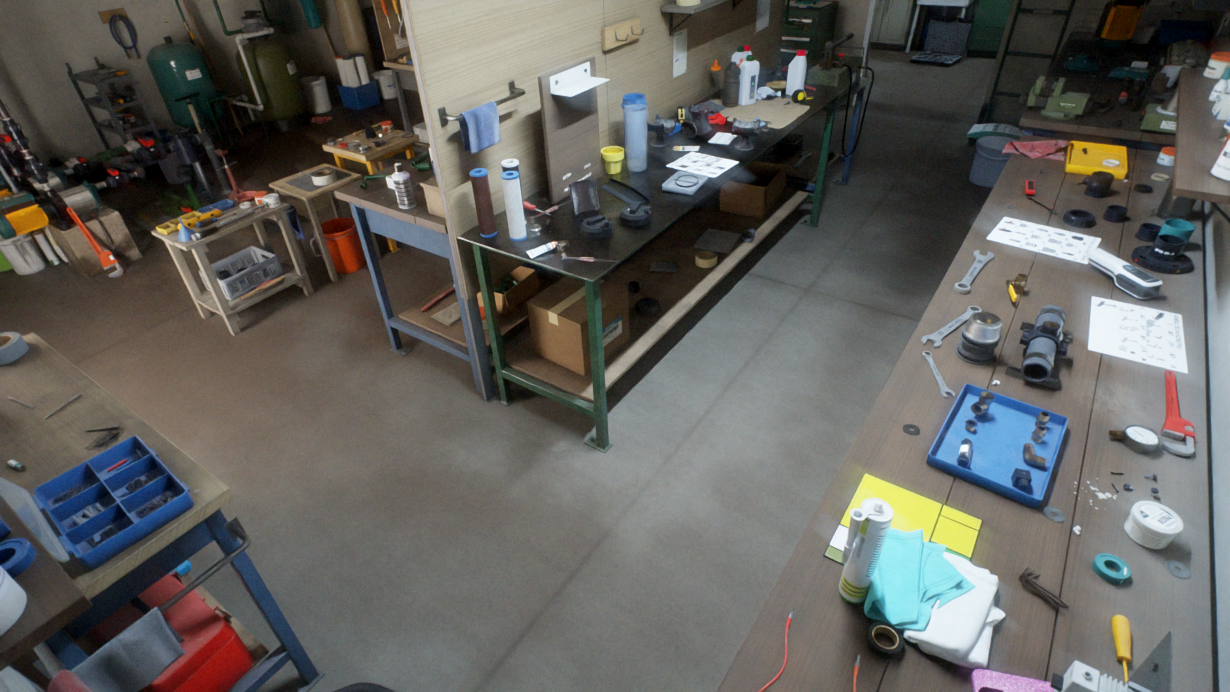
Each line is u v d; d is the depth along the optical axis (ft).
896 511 4.418
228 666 5.707
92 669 4.291
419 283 12.825
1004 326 6.041
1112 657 3.570
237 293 11.804
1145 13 15.262
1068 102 9.802
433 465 8.841
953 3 23.106
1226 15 10.599
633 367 10.319
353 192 9.254
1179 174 5.653
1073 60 11.856
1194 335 5.781
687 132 10.572
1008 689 3.414
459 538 7.845
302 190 12.202
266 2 21.324
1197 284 6.419
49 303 12.992
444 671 6.544
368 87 22.681
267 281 12.083
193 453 9.289
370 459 8.999
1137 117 9.761
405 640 6.833
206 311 12.148
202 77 18.819
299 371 10.718
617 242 7.802
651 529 7.797
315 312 12.169
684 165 9.643
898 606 3.829
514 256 7.694
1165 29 12.726
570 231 8.106
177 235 10.899
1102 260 6.568
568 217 8.433
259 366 10.891
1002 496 4.483
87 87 18.212
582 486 8.397
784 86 12.577
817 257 12.790
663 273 11.231
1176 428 4.820
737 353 10.463
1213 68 7.684
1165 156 8.667
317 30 22.973
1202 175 5.612
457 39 7.271
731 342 10.708
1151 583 3.907
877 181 15.533
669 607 6.970
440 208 8.339
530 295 10.788
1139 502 4.165
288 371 10.735
